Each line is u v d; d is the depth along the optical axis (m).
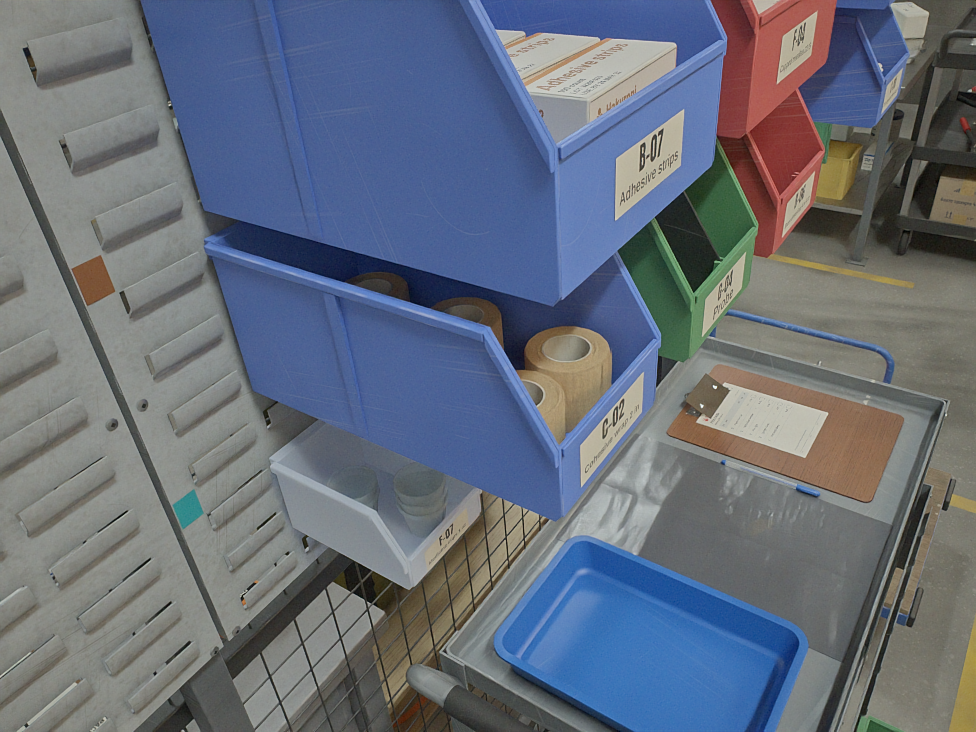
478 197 0.385
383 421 0.528
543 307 0.569
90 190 0.473
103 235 0.479
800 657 0.895
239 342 0.584
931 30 3.584
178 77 0.471
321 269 0.633
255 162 0.471
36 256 0.458
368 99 0.393
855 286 3.271
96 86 0.459
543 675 0.901
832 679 0.924
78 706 0.571
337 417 0.559
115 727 0.594
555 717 0.882
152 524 0.581
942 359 2.821
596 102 0.383
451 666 0.960
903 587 1.244
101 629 0.569
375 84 0.385
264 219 0.496
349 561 0.917
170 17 0.447
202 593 0.658
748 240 0.634
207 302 0.567
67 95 0.447
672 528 1.132
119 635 0.584
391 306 0.453
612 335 0.545
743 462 1.233
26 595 0.503
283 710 0.907
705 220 0.671
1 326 0.452
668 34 0.492
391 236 0.436
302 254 0.611
